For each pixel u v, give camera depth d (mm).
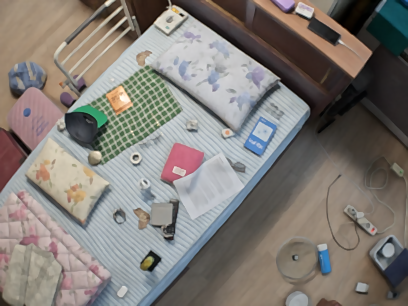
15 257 1383
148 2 1915
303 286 2040
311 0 1425
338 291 2020
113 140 1693
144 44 1803
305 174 2188
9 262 1411
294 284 2044
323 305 1916
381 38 1574
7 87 2361
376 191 2154
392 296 1979
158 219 1589
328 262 2008
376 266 2047
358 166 2192
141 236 1598
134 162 1649
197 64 1647
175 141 1689
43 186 1572
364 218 2050
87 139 1650
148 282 1551
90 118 1667
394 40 1504
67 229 1608
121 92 1741
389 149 2212
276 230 2119
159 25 1786
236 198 1642
